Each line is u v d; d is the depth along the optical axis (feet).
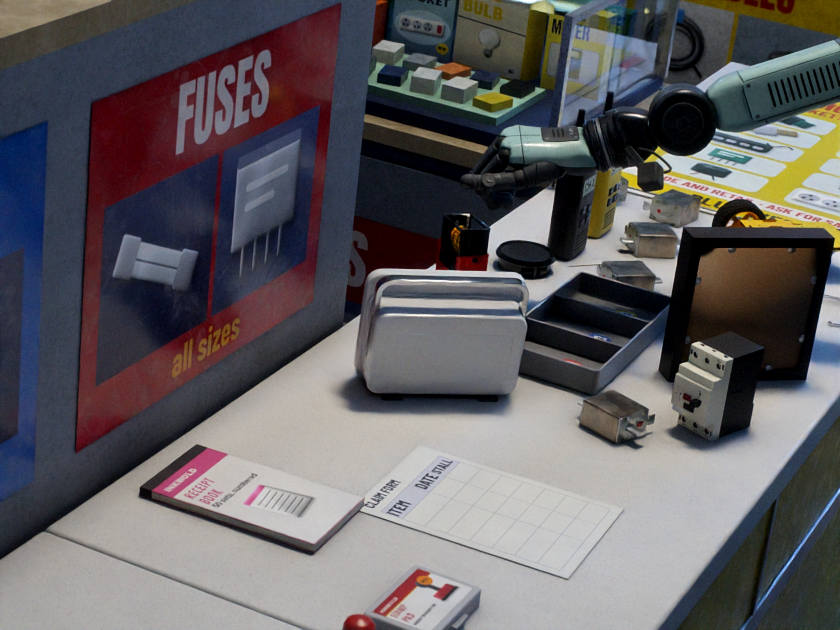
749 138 9.626
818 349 7.517
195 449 6.229
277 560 5.753
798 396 7.126
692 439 6.731
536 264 7.800
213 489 6.016
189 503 5.929
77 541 5.736
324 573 5.718
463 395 6.841
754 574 7.031
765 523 6.961
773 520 7.013
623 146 7.214
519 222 8.356
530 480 6.339
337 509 5.984
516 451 6.516
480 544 5.949
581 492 6.315
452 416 6.691
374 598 5.628
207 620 5.437
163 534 5.813
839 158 9.503
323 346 7.070
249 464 6.179
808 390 7.181
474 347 6.704
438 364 6.716
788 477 6.759
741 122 7.165
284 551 5.802
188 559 5.706
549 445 6.579
